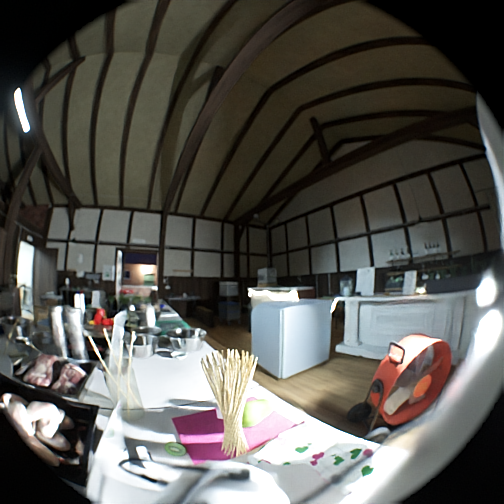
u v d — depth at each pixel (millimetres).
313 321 1976
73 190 3441
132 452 177
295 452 234
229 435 261
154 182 4528
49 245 3260
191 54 1649
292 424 357
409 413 492
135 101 2243
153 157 3813
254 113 3316
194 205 5823
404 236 3161
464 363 616
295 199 6559
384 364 775
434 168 2146
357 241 4369
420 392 509
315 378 1684
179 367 755
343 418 895
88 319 1272
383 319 1840
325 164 3318
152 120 2899
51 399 157
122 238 4796
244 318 5746
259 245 7578
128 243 4892
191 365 795
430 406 500
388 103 1814
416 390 525
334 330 3581
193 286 5910
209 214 6406
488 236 1042
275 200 4837
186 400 484
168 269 5528
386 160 3341
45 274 2844
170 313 2244
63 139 1946
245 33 1115
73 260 3792
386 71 1001
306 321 1924
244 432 336
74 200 3400
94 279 4163
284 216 7093
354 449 186
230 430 261
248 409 368
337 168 3107
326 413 1023
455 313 946
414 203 2846
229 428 270
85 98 1501
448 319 976
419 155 2431
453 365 750
